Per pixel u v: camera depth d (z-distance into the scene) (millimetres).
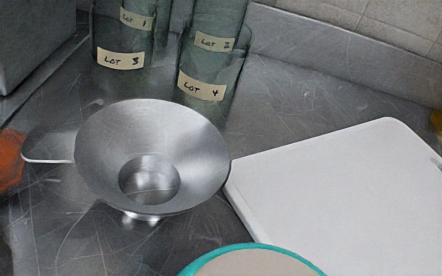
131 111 320
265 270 202
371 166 411
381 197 372
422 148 470
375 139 458
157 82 464
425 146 476
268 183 353
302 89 536
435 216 366
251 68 550
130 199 285
